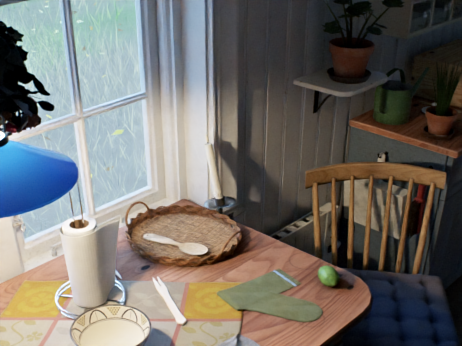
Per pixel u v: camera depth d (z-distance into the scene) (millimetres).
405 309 1861
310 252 2350
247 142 1968
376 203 2331
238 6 1691
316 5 1956
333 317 1480
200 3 1637
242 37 1776
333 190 2009
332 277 1555
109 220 1826
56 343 1400
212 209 1954
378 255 2493
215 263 1672
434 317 1843
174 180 1950
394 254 2438
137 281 1601
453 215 2325
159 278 1607
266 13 1809
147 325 1360
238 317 1480
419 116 2334
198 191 1950
